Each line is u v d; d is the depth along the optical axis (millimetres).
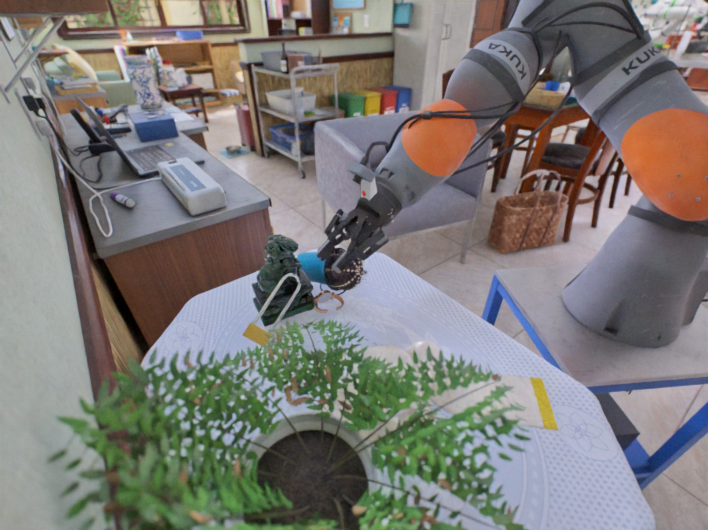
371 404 363
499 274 974
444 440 306
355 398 399
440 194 1771
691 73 6102
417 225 1757
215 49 5720
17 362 249
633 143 628
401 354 593
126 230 903
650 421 1260
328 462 371
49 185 764
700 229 674
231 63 5853
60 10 618
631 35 614
